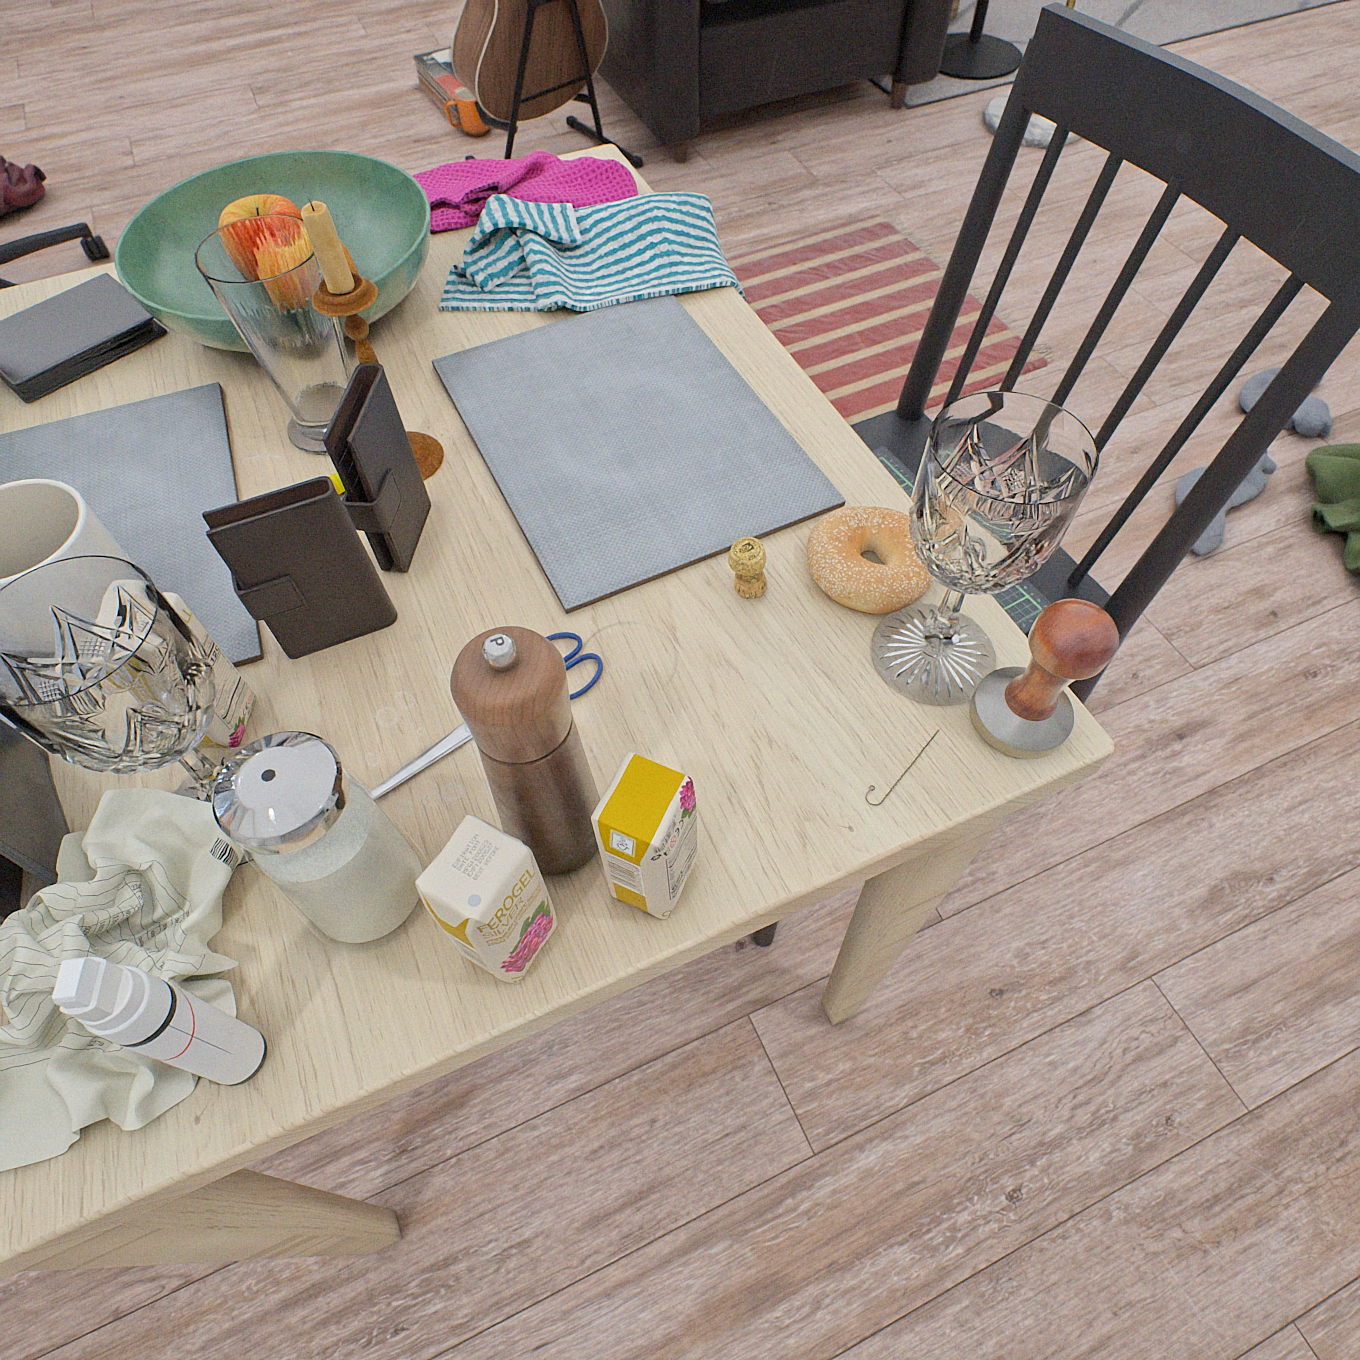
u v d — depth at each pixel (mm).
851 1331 963
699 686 547
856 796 504
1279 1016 1135
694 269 780
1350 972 1164
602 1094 1098
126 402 707
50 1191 402
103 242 2118
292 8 2955
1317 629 1471
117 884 445
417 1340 965
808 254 2094
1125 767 1336
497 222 755
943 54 2626
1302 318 1934
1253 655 1445
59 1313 984
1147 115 734
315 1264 1005
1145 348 1886
